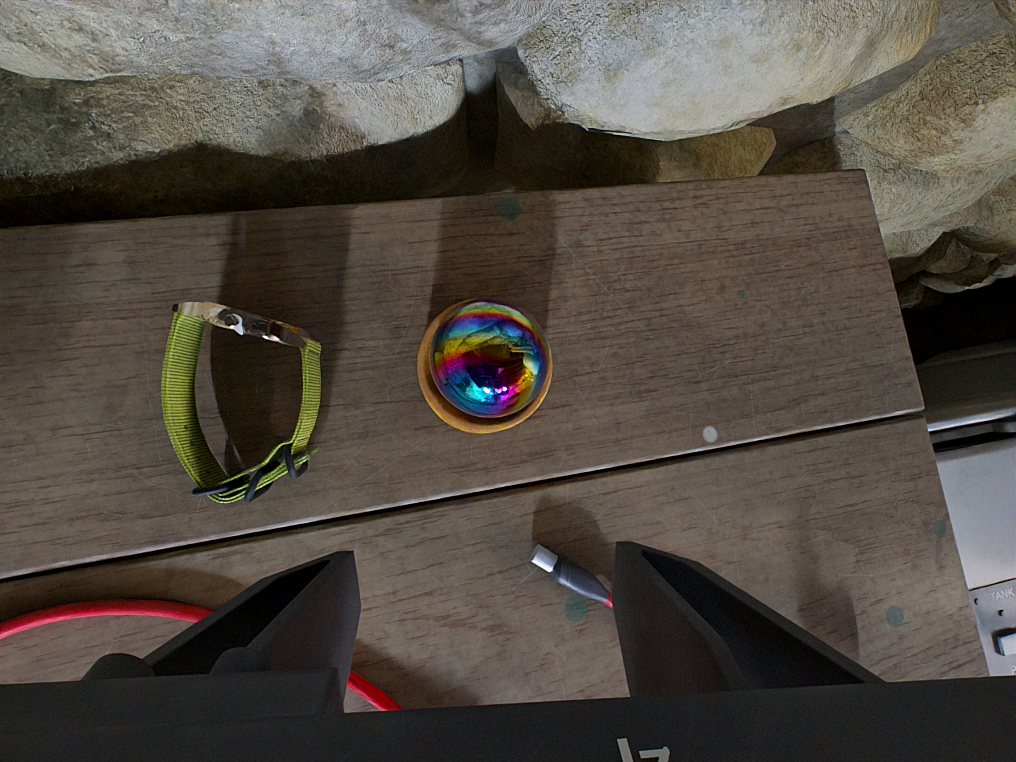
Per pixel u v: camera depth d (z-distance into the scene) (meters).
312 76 0.191
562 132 0.290
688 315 0.260
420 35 0.178
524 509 0.232
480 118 0.320
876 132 0.379
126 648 0.198
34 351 0.207
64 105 0.224
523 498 0.232
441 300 0.239
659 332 0.256
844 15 0.210
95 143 0.230
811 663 0.066
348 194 0.281
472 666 0.219
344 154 0.257
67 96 0.225
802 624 0.247
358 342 0.229
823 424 0.265
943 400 0.736
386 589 0.217
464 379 0.177
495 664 0.220
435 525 0.224
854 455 0.265
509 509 0.231
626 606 0.087
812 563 0.252
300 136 0.246
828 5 0.208
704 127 0.250
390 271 0.236
